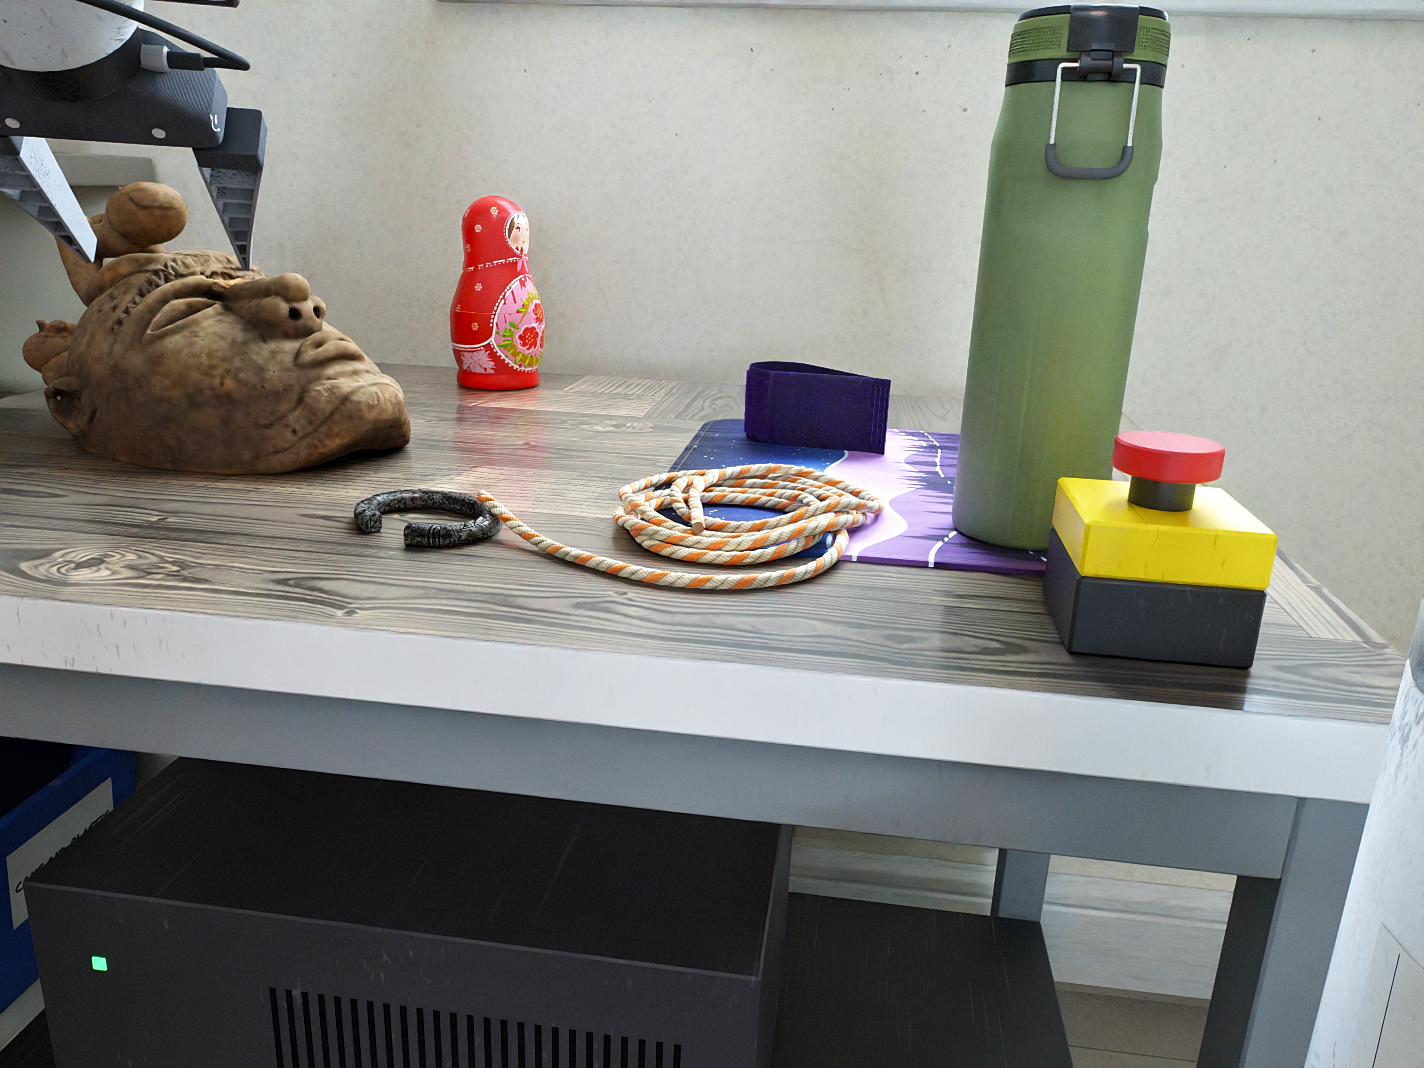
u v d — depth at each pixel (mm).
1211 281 1053
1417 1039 141
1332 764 375
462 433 743
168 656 432
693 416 828
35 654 441
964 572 503
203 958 630
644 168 1092
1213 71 999
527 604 445
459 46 1081
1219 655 406
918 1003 920
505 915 620
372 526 525
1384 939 149
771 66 1048
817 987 934
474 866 664
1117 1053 1185
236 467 618
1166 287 1060
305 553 495
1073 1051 1185
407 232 1143
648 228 1109
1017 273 497
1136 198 481
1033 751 390
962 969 962
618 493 567
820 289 1104
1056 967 1285
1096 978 1282
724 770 422
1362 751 372
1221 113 1009
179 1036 651
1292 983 413
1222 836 400
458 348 896
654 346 1144
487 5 1066
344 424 619
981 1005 920
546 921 617
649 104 1073
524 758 433
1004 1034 889
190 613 425
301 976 623
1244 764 380
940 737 394
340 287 1171
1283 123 1004
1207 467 403
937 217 1069
